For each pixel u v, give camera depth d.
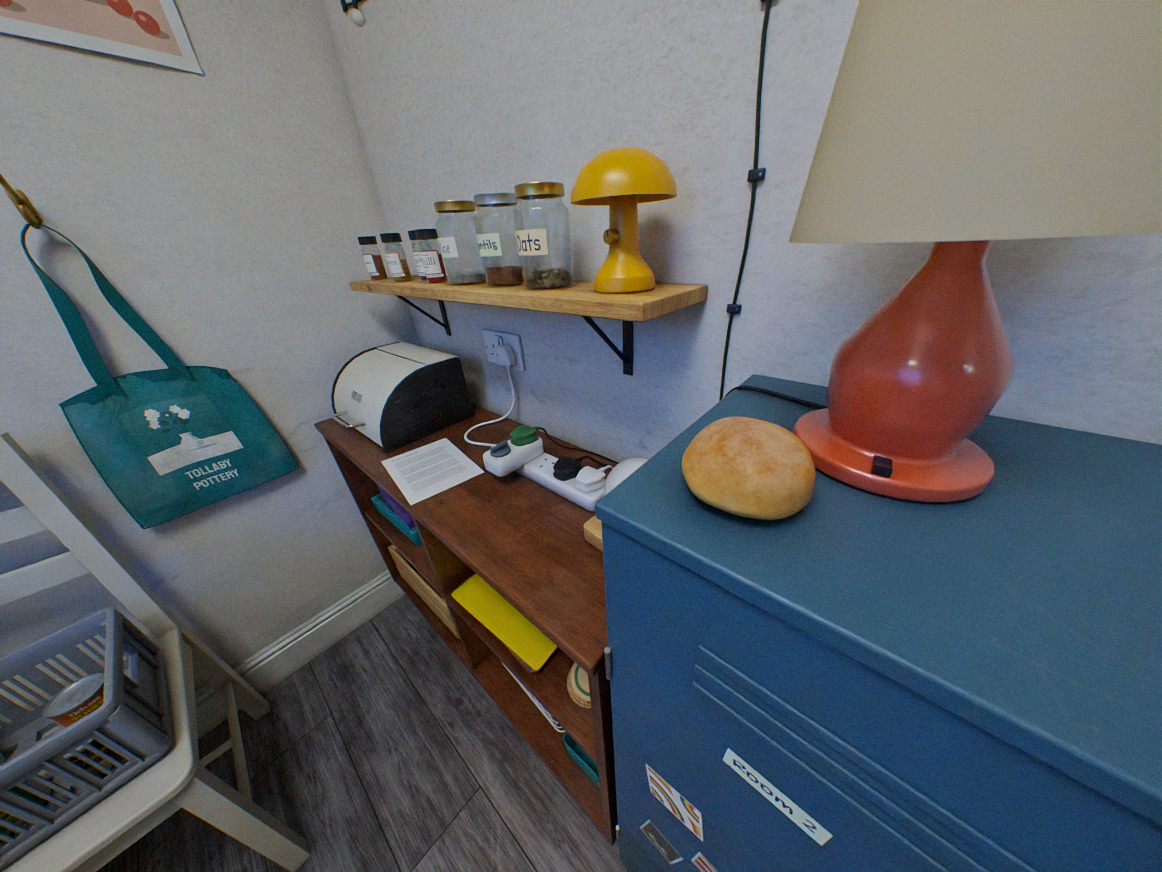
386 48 0.730
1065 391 0.330
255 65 0.764
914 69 0.161
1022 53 0.136
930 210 0.164
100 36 0.621
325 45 0.834
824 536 0.226
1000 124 0.144
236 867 0.793
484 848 0.799
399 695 1.083
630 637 0.320
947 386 0.221
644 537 0.243
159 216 0.724
